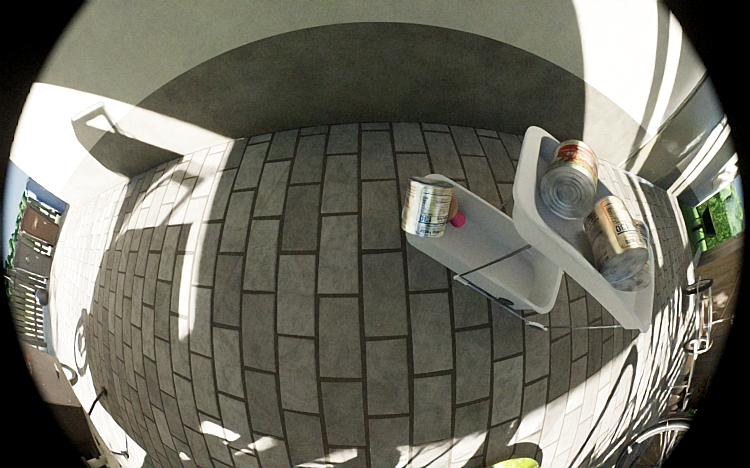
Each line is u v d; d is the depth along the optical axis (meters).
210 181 0.583
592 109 0.418
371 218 0.527
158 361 0.356
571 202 0.186
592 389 0.307
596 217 0.168
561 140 0.630
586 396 0.302
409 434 0.338
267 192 0.559
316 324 0.439
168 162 0.644
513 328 0.422
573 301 0.433
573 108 0.454
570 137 0.597
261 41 0.327
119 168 0.537
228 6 0.201
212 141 0.622
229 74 0.390
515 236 0.440
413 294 0.463
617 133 0.459
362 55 0.415
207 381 0.361
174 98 0.383
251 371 0.389
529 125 0.598
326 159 0.597
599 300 0.170
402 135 0.628
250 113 0.548
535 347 0.397
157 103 0.364
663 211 0.573
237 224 0.525
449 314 0.444
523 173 0.189
